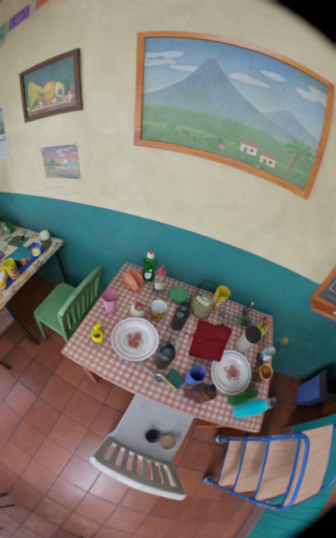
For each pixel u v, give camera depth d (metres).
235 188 0.661
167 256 1.093
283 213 0.604
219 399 0.667
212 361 0.798
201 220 0.843
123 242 1.179
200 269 1.039
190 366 0.789
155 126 0.630
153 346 0.849
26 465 0.829
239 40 0.196
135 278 1.111
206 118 0.519
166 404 0.675
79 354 0.833
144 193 0.888
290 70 0.185
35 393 1.281
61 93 0.635
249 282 0.922
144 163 0.778
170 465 0.639
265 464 0.405
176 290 1.071
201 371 0.691
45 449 0.962
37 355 1.520
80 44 0.404
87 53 0.442
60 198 1.159
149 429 0.826
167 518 0.544
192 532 0.380
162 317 0.936
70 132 0.797
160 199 0.872
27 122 0.823
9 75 0.577
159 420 0.861
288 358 1.126
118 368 0.792
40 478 0.770
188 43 0.301
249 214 0.699
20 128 0.869
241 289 0.981
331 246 0.524
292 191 0.513
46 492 0.684
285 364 1.190
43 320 1.303
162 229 0.985
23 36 0.342
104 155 0.828
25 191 1.260
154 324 0.948
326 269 0.598
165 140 0.658
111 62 0.463
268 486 0.303
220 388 0.687
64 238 1.428
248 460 0.570
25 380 1.348
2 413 1.107
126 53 0.414
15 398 1.223
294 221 0.591
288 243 0.667
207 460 0.893
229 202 0.715
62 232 1.390
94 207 1.090
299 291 0.767
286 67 0.185
